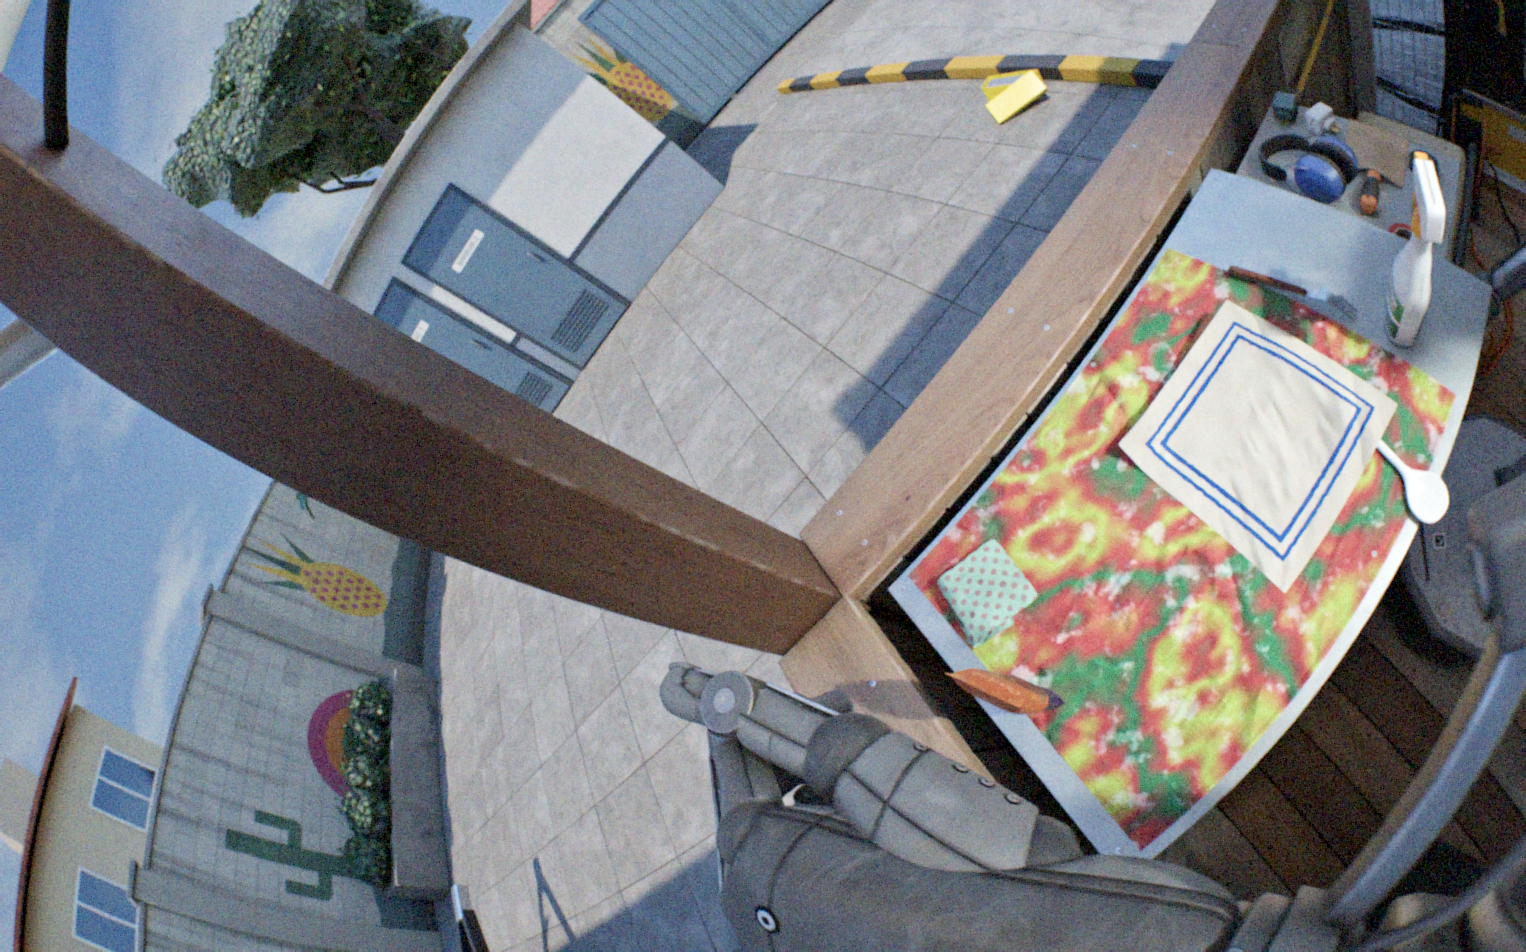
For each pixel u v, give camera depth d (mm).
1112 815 389
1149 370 574
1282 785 690
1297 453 396
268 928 1665
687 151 6555
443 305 4240
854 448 2226
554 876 2250
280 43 3375
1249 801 735
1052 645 531
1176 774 364
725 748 155
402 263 3854
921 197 2646
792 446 2501
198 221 278
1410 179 334
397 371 399
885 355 2333
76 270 163
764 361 2971
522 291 4474
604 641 2875
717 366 3306
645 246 4775
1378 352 335
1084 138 1985
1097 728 450
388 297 3929
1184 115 619
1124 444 549
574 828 2328
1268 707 326
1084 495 581
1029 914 62
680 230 4827
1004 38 3257
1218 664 386
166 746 2088
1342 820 514
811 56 5219
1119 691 452
